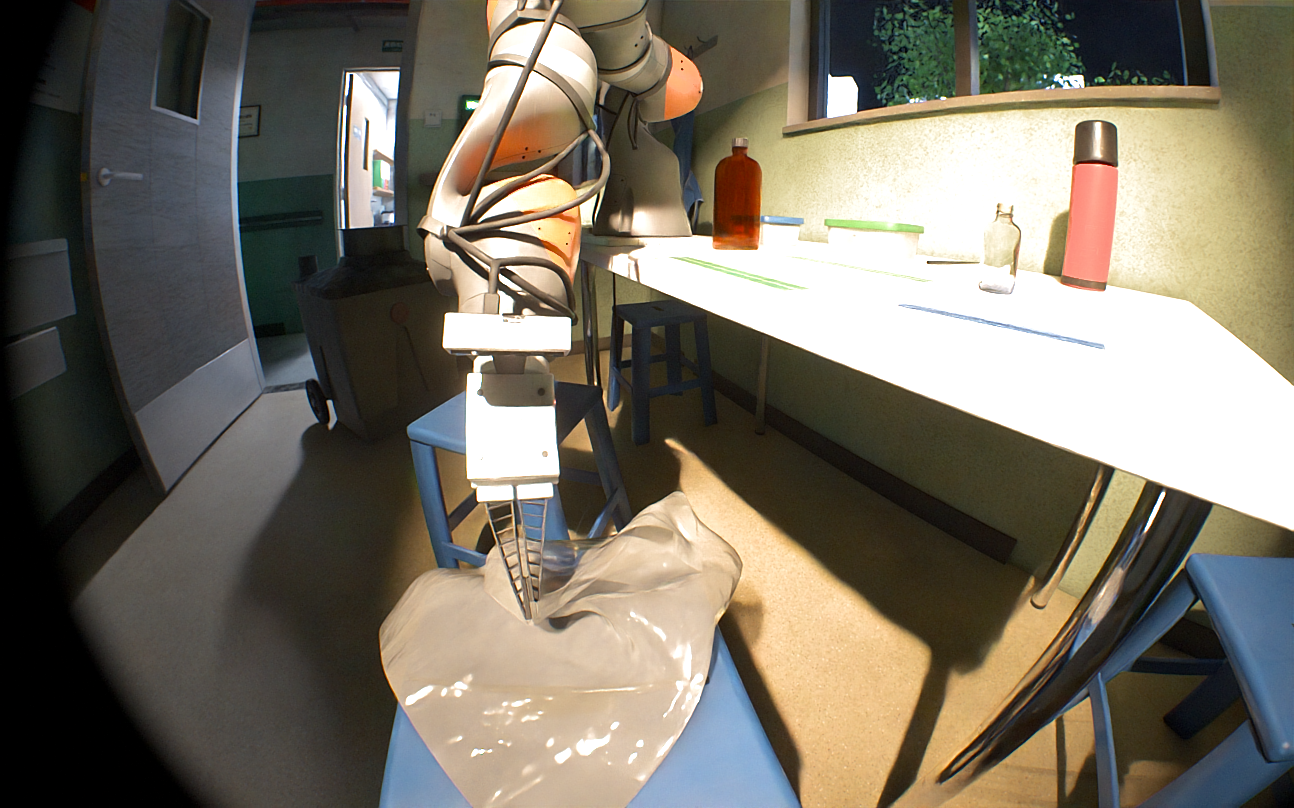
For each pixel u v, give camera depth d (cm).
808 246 98.0
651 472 116.3
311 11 136.7
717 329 177.6
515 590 21.8
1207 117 38.3
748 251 72.0
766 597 72.5
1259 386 10.9
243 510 53.3
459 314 22.6
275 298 178.2
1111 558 14.0
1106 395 12.0
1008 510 76.9
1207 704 19.6
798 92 128.9
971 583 71.6
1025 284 47.7
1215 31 32.3
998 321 22.9
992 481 80.8
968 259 84.0
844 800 30.7
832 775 34.9
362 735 24.8
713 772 15.3
